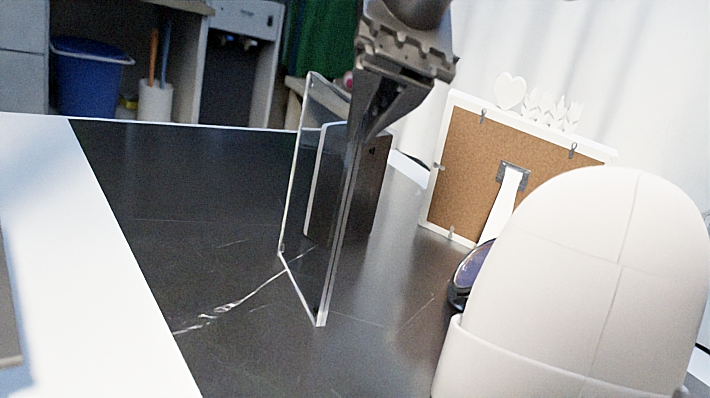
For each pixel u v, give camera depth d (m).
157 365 0.366
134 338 0.383
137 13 1.812
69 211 0.509
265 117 1.937
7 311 0.301
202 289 0.459
